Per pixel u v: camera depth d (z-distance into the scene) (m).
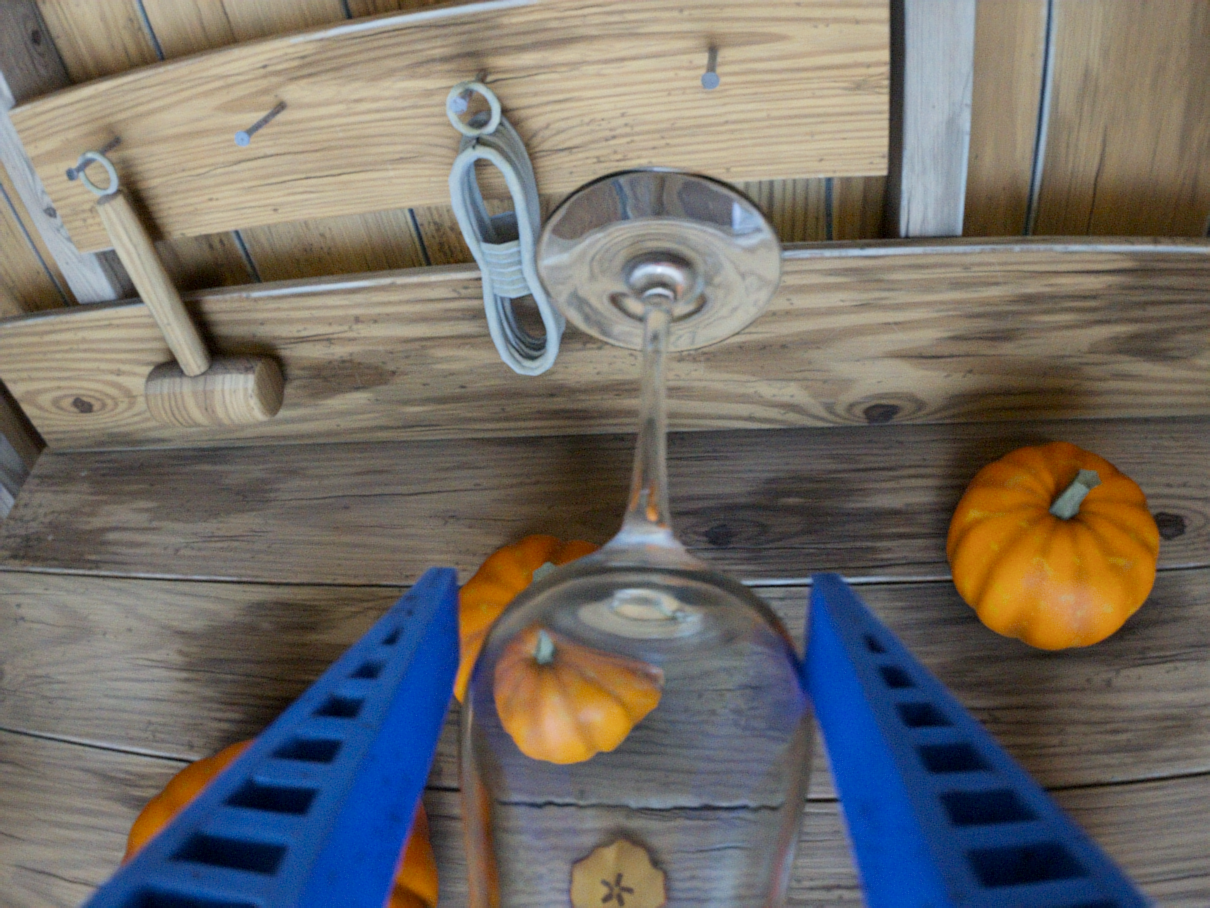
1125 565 0.458
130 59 0.563
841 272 0.553
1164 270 0.517
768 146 0.497
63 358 0.675
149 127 0.517
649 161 0.512
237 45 0.482
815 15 0.438
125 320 0.638
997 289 0.547
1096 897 0.066
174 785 0.424
